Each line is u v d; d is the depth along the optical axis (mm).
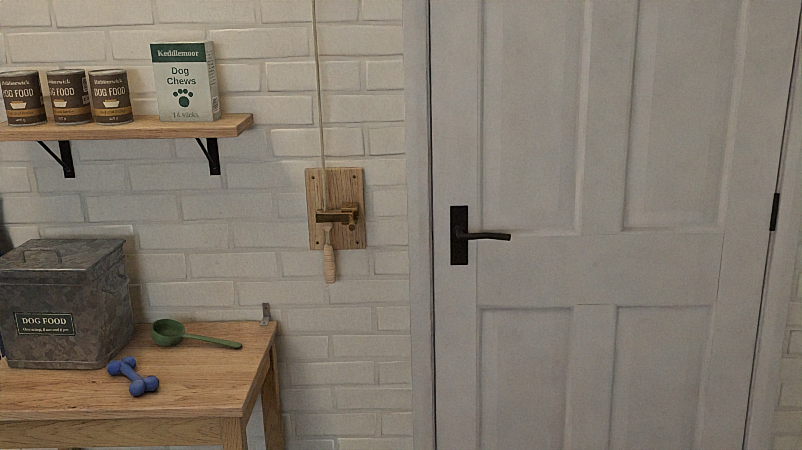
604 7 1639
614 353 1907
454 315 1874
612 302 1855
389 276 1847
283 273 1848
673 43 1664
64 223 1821
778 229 1775
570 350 1906
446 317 1876
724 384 1919
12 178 1786
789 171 1730
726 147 1740
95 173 1779
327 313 1881
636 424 1965
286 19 1659
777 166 1741
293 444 2000
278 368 1931
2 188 1794
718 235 1796
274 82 1702
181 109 1625
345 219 1718
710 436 1966
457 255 1819
